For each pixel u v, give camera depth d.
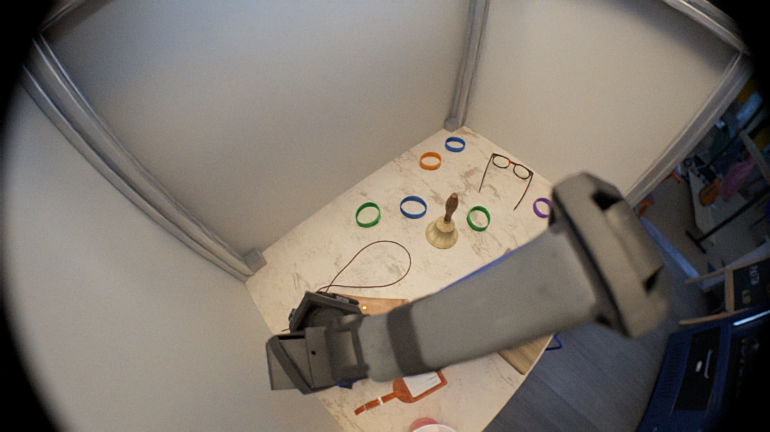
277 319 0.467
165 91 0.208
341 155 0.550
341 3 0.295
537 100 0.541
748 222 1.382
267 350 0.217
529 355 0.394
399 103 0.567
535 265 0.111
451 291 0.147
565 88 0.456
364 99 0.482
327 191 0.598
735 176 0.882
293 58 0.316
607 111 0.400
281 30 0.270
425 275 0.521
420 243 0.564
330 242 0.571
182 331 0.190
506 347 0.115
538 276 0.109
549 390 0.977
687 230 1.413
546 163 0.637
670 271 1.252
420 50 0.484
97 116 0.145
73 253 0.093
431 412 0.361
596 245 0.087
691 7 0.114
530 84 0.527
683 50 0.182
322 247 0.564
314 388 0.205
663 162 0.315
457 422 0.346
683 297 1.099
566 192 0.103
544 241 0.111
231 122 0.313
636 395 0.816
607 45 0.311
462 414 0.354
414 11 0.391
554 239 0.106
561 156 0.580
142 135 0.214
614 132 0.412
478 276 0.139
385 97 0.520
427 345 0.144
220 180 0.359
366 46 0.389
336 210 0.622
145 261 0.195
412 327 0.154
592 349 1.063
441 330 0.141
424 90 0.596
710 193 1.279
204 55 0.219
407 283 0.512
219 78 0.255
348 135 0.523
